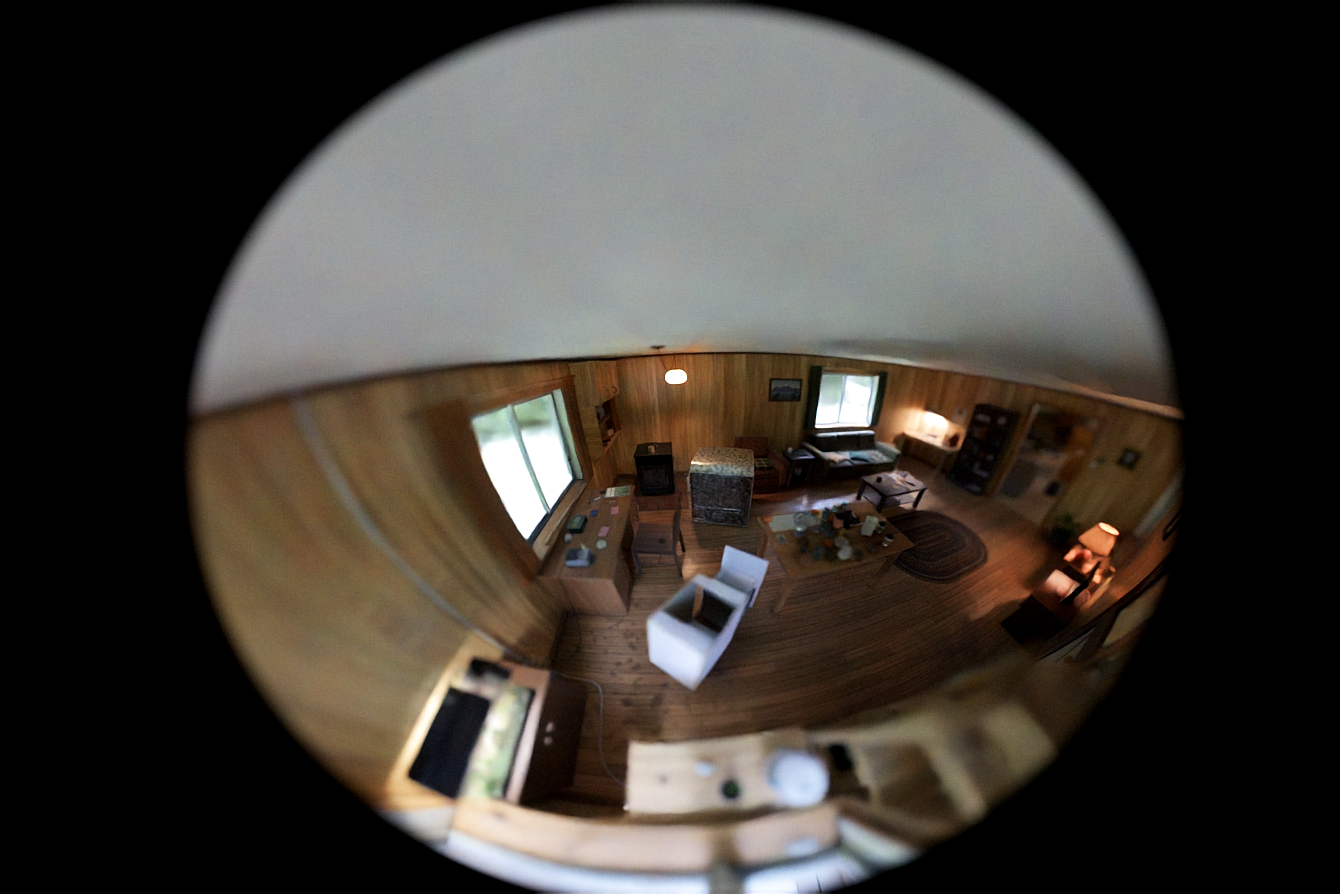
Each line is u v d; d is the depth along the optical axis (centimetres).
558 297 34.0
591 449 285.0
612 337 100.5
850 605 165.6
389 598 45.9
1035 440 313.7
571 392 227.1
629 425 388.9
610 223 15.1
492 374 121.0
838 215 12.4
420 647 49.3
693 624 162.0
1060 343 19.6
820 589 188.7
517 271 20.7
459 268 15.7
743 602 125.3
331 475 34.8
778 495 352.1
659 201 12.6
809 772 32.3
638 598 196.7
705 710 102.8
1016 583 118.5
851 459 367.0
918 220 9.8
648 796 35.3
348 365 28.8
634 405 373.9
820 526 177.0
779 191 10.8
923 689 80.5
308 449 28.3
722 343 173.7
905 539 150.2
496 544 106.6
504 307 32.4
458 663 62.3
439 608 65.8
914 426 422.1
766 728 87.0
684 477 422.6
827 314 52.9
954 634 107.2
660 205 13.2
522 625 116.7
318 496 30.4
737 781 38.1
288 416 22.0
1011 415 213.0
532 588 139.6
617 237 17.9
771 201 12.2
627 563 239.4
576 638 153.5
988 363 86.8
